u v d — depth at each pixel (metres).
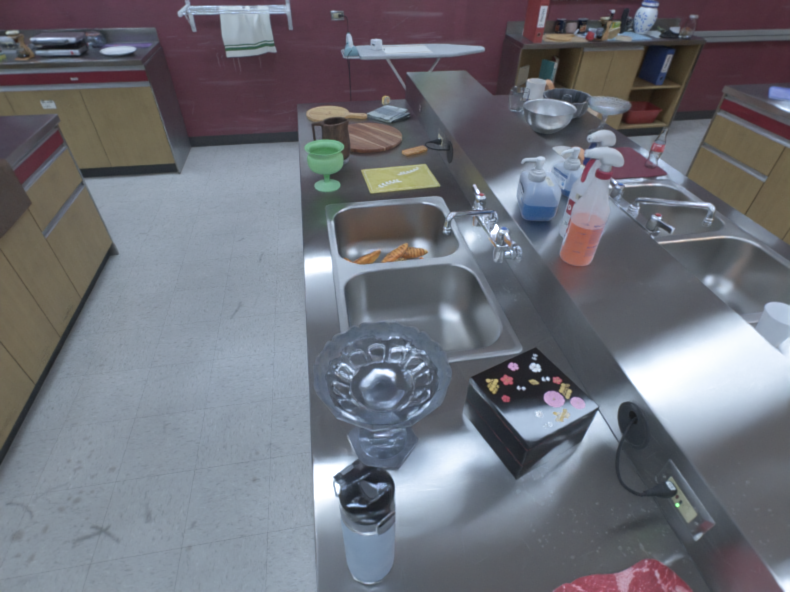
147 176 3.874
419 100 2.335
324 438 0.939
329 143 1.757
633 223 1.336
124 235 3.168
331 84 4.231
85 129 3.552
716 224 1.667
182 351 2.342
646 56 4.504
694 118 5.151
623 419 0.913
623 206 1.463
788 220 2.694
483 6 4.036
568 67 4.258
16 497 1.751
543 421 0.836
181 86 4.021
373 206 1.692
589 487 0.867
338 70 4.164
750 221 1.641
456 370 1.085
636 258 1.198
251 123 4.330
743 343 0.963
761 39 4.660
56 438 1.948
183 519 1.696
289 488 1.792
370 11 3.906
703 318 1.021
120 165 3.775
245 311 2.583
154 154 3.766
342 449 0.921
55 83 3.318
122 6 3.583
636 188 1.854
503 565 0.760
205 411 2.063
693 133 4.830
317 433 0.948
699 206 1.271
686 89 4.906
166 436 1.962
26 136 2.158
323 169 1.690
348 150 1.937
